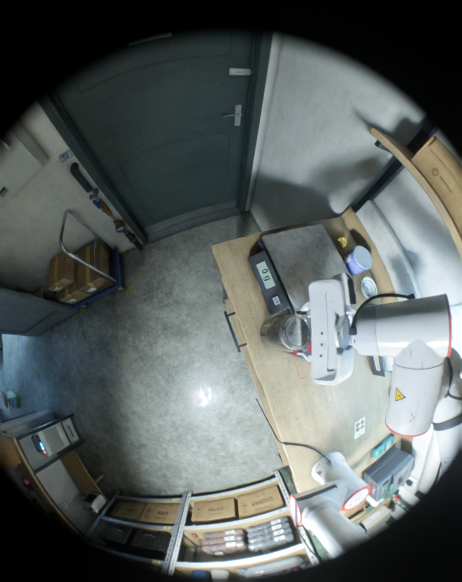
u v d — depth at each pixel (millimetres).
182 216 1498
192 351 1347
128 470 1060
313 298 289
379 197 370
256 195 1330
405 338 122
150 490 1008
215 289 1451
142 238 1458
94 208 878
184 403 1256
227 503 840
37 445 602
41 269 1035
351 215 526
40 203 551
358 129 270
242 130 763
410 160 125
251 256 516
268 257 505
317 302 280
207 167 1030
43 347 1305
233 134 785
